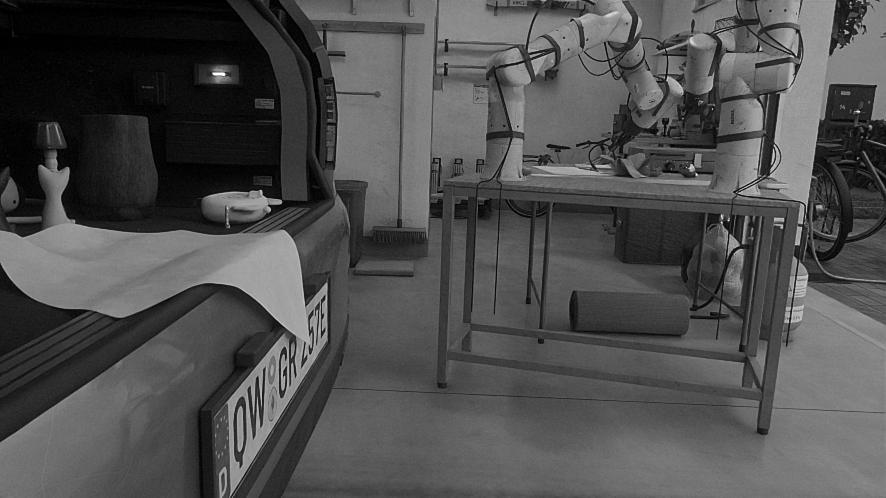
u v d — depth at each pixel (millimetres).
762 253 2309
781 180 4009
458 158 6642
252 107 1453
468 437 1996
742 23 2243
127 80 1450
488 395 2300
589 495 1713
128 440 481
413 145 4329
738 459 1924
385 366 2527
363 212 4264
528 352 2732
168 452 539
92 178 1146
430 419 2104
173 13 1392
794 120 3941
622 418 2160
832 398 2380
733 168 2085
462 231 5481
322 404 1203
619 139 2780
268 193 1488
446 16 6464
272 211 1352
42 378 459
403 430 2025
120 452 469
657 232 4428
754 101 2059
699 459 1916
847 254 5090
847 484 1810
